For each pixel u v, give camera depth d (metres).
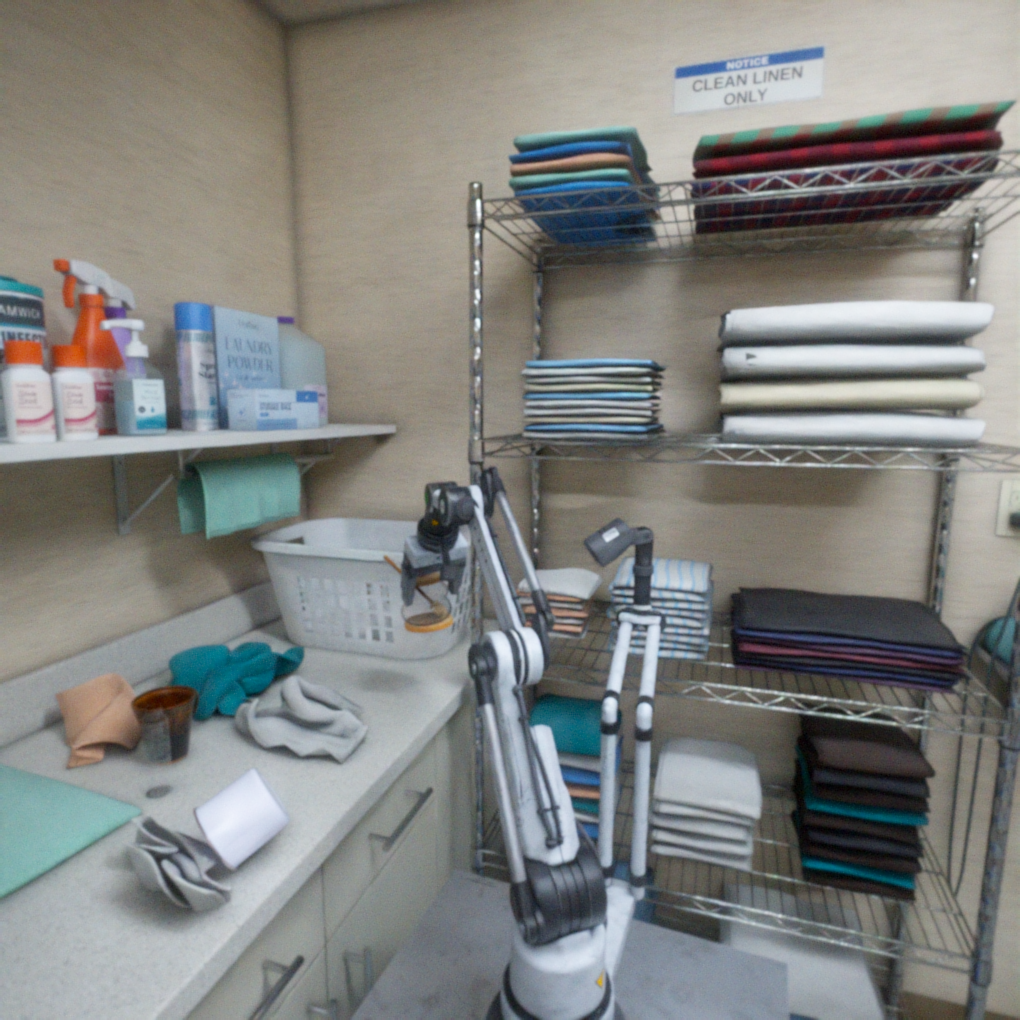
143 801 0.930
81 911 0.728
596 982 0.676
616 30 1.444
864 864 1.194
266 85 1.616
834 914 1.453
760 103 1.380
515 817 0.718
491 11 1.518
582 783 1.341
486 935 0.908
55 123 1.123
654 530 1.578
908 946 1.106
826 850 1.219
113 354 1.065
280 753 1.060
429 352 1.686
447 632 1.476
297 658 1.327
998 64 1.251
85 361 0.906
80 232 1.176
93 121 1.189
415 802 1.214
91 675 1.218
